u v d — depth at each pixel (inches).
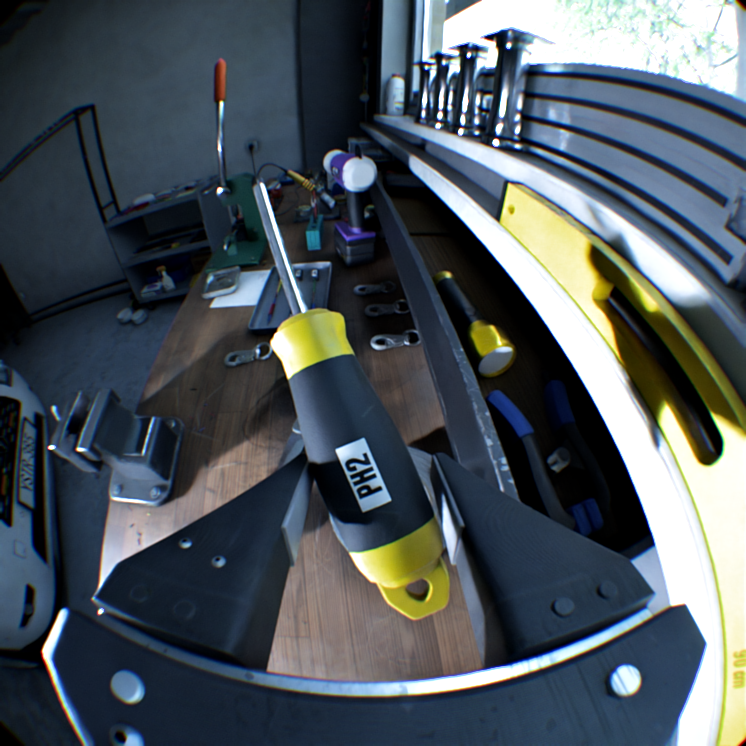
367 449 3.41
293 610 10.54
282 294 25.07
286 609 10.54
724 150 2.82
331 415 3.55
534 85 10.31
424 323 14.23
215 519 2.53
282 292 25.27
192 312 23.97
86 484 44.78
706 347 4.12
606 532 7.40
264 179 80.97
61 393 60.45
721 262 4.65
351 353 4.03
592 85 6.86
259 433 16.57
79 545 35.29
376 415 3.69
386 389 18.90
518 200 9.86
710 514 3.16
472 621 2.04
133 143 56.65
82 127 42.06
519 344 13.07
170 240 76.76
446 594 3.45
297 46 48.59
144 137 56.80
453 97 18.39
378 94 45.75
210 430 16.48
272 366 19.92
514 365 12.21
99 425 10.80
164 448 13.78
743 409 2.94
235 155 72.31
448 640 9.74
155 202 62.50
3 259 57.13
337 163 21.92
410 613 3.36
